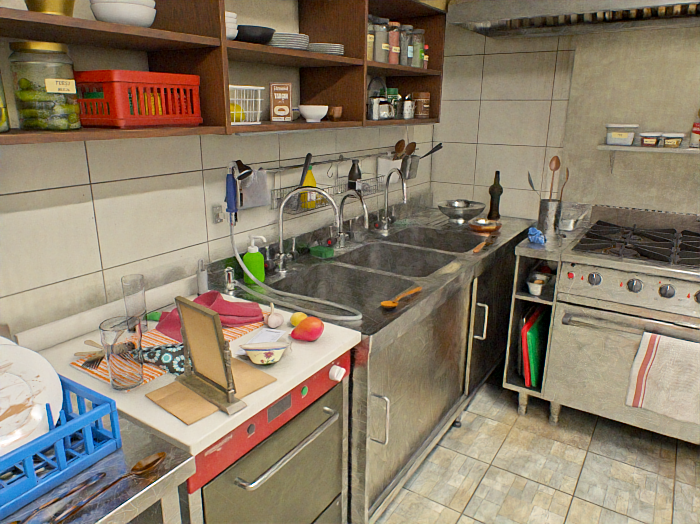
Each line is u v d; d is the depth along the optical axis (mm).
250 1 1785
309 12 1971
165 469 905
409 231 2799
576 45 2676
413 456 1984
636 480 2125
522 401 2538
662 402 2050
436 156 3252
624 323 2129
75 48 1318
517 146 2966
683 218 2531
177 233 1692
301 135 2146
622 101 2623
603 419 2540
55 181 1336
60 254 1379
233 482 1141
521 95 2888
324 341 1401
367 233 2638
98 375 1209
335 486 1548
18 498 809
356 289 2085
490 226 2819
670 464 2222
